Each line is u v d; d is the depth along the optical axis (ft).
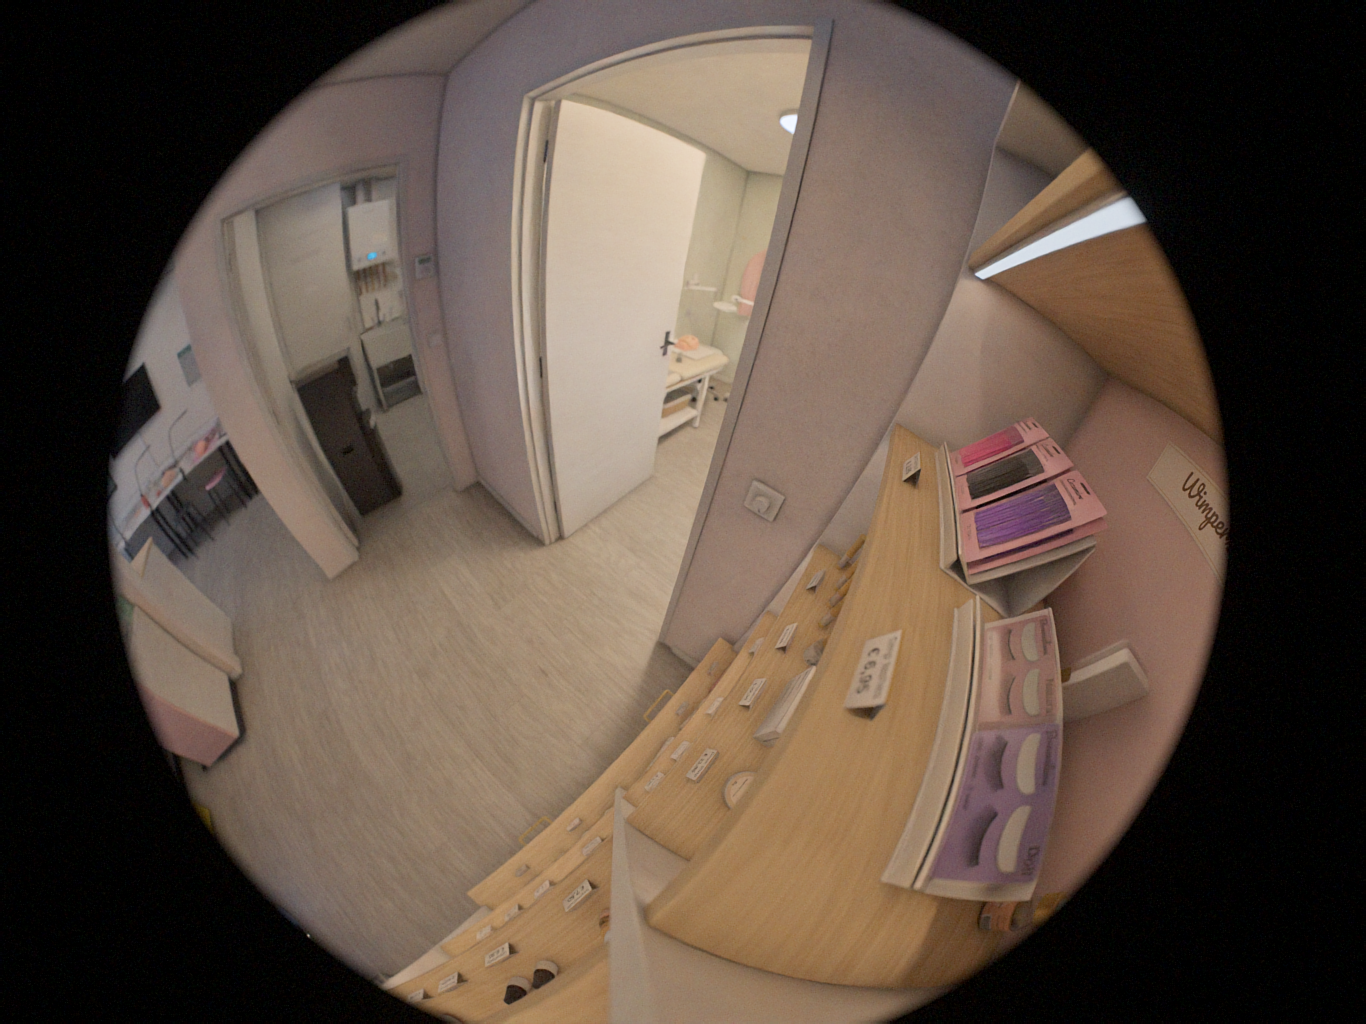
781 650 1.522
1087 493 0.381
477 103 1.283
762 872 0.256
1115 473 0.413
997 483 0.742
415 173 2.054
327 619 3.844
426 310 3.863
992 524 0.650
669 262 4.172
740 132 3.950
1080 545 0.378
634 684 4.522
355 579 4.584
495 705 3.880
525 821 2.785
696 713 2.096
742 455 2.315
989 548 0.630
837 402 1.678
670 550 6.408
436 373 4.732
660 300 4.591
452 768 3.033
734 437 2.274
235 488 4.787
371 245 5.189
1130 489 0.328
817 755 0.392
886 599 0.622
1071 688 0.275
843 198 0.977
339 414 4.087
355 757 2.523
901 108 0.428
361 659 3.648
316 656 3.305
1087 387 0.565
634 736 3.960
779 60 1.170
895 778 0.350
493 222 2.374
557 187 2.163
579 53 0.711
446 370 4.873
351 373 3.901
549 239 2.577
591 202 2.575
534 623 4.939
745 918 0.199
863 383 1.519
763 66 1.389
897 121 0.502
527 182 1.970
